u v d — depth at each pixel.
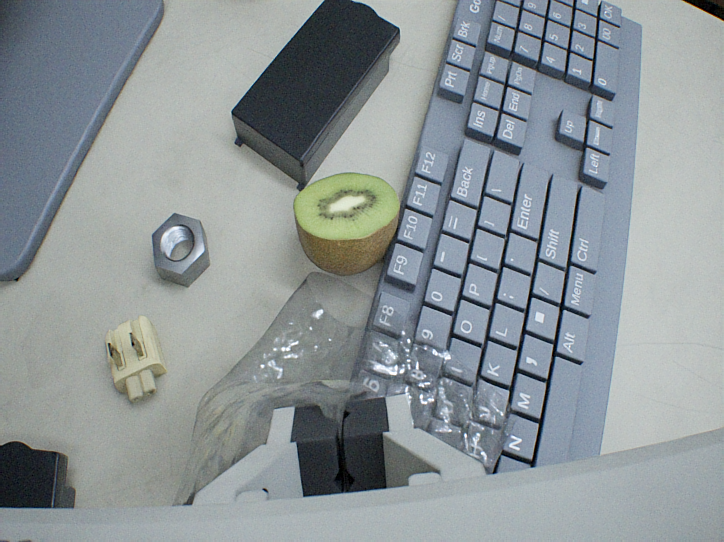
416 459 0.112
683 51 0.417
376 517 0.082
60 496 0.290
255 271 0.355
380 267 0.355
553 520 0.076
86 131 0.377
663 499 0.076
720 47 0.420
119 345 0.329
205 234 0.360
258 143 0.371
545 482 0.084
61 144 0.373
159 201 0.372
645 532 0.071
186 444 0.319
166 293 0.350
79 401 0.327
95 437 0.320
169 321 0.344
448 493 0.085
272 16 0.426
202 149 0.385
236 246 0.360
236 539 0.081
